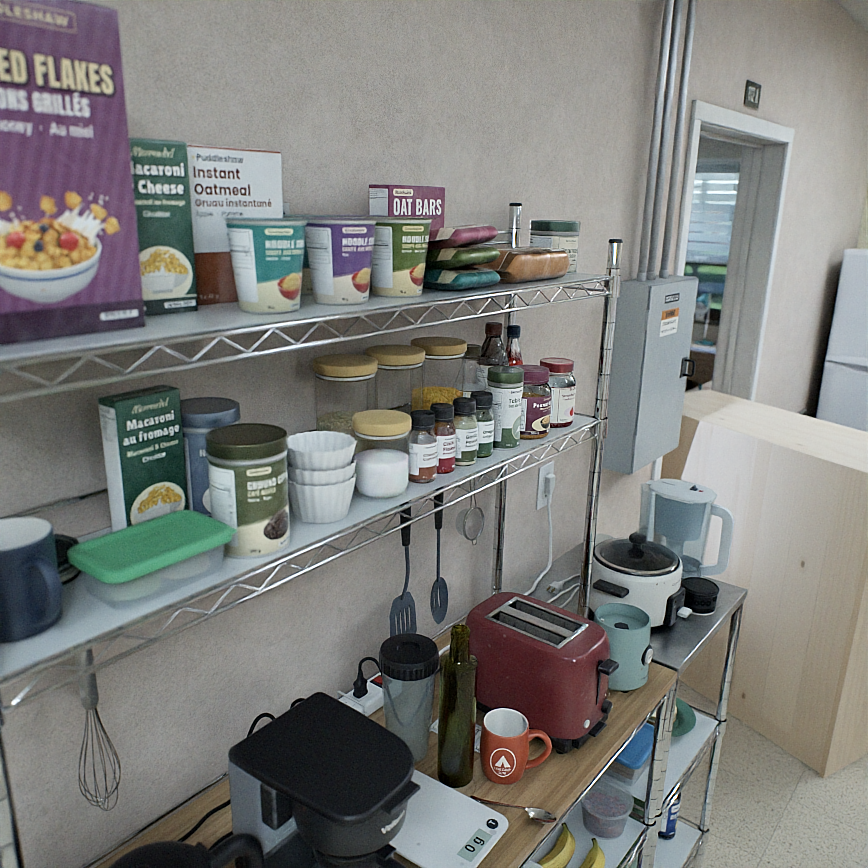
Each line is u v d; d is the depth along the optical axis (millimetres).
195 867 837
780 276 3299
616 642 1491
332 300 982
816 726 2589
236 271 896
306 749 978
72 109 693
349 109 1220
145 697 1138
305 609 1373
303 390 1263
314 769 945
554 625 1399
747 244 3134
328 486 1002
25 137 665
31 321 699
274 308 900
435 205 1279
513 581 1963
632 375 2097
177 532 873
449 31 1365
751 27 2475
